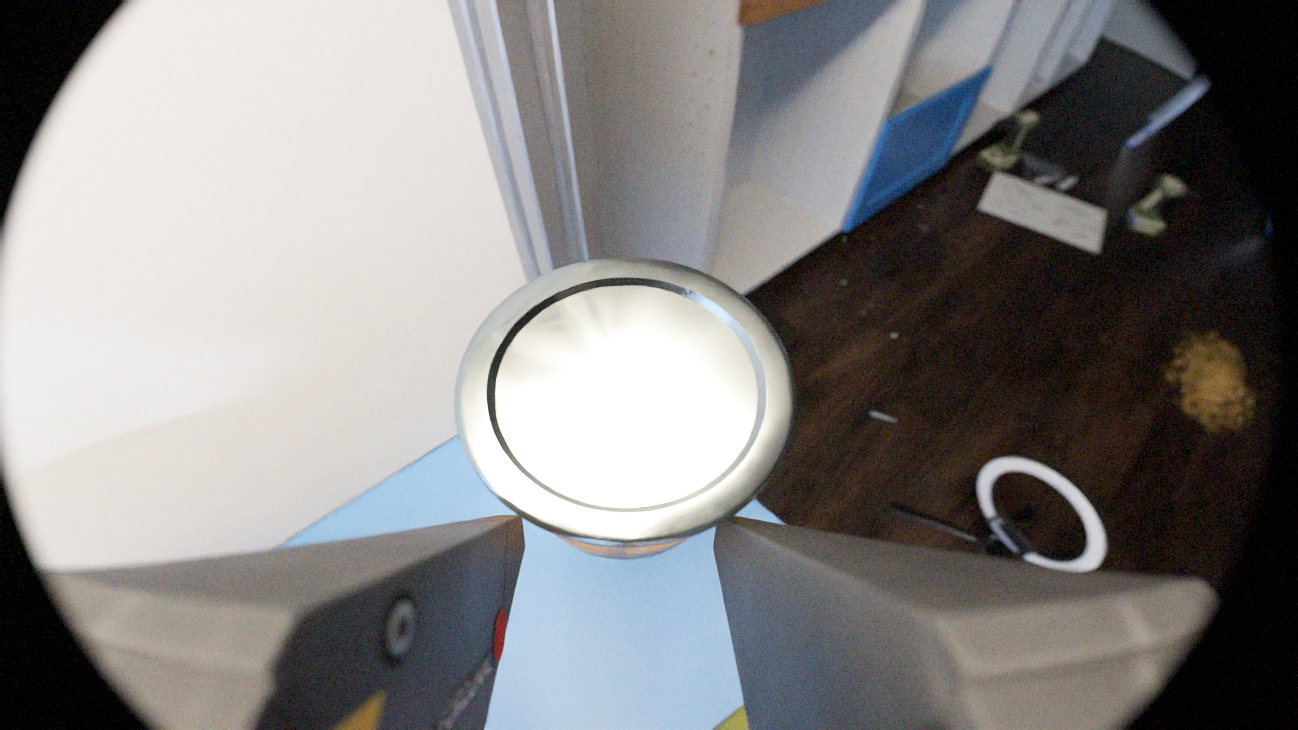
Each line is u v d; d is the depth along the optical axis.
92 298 0.199
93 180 0.172
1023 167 1.980
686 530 0.099
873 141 1.356
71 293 0.191
